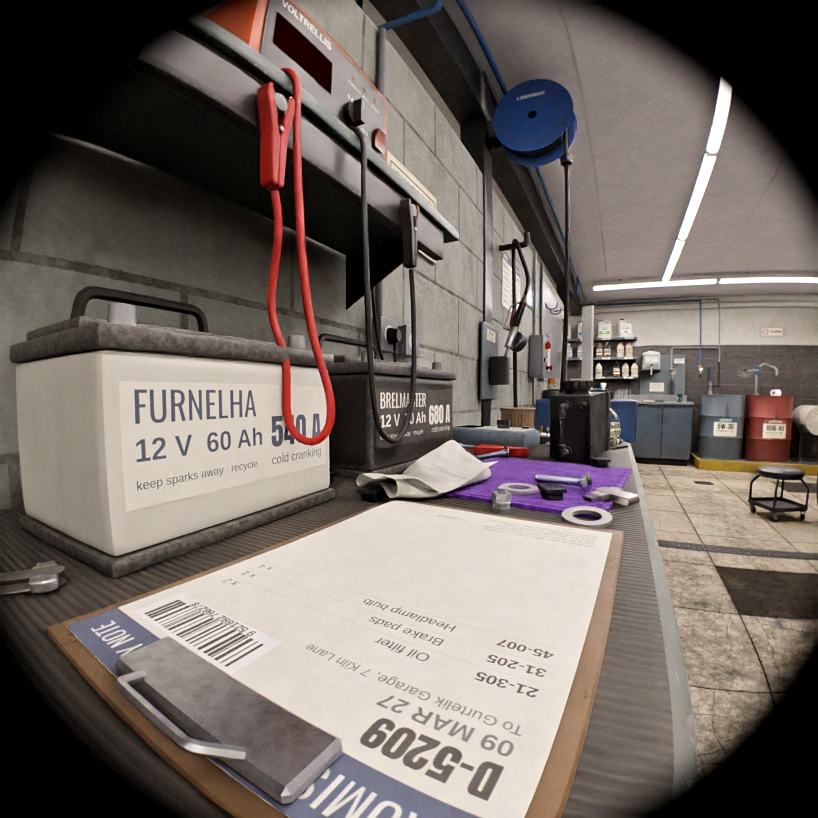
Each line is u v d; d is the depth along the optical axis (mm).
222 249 621
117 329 233
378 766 111
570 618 195
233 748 103
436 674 155
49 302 410
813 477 4314
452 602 214
